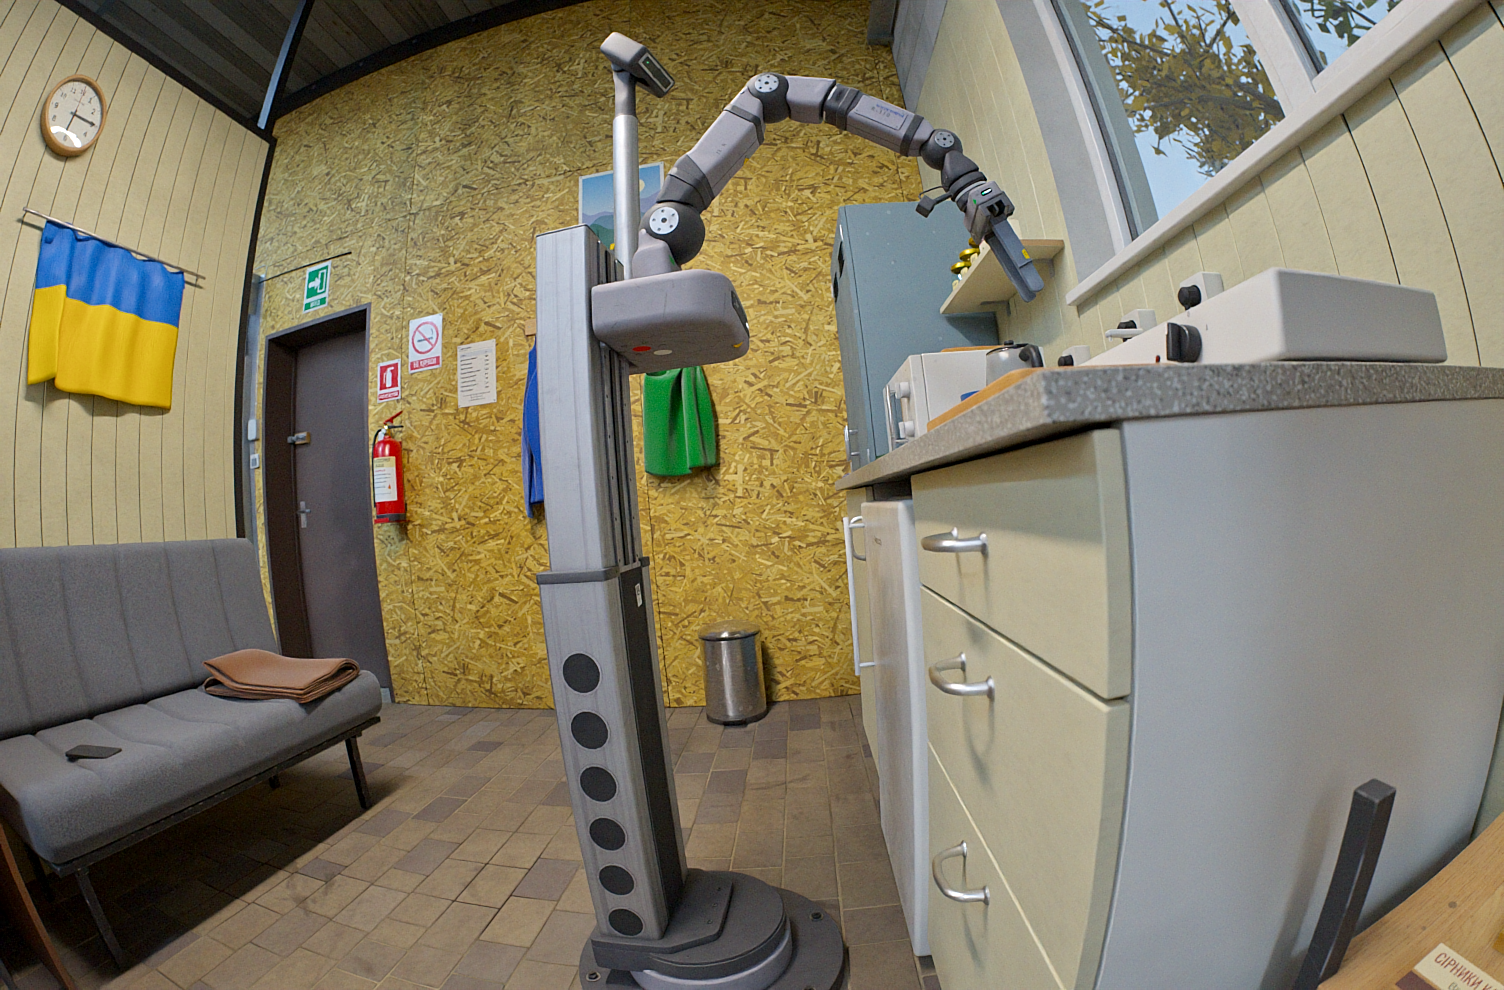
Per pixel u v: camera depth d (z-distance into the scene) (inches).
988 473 18.88
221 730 37.04
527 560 102.43
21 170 23.92
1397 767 10.28
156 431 52.11
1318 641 10.76
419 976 31.15
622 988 30.94
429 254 105.57
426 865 47.56
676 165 34.90
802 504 99.81
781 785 66.62
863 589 62.52
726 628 90.89
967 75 66.59
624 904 31.63
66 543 36.68
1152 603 11.15
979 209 32.16
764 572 99.90
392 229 106.38
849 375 88.92
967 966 21.45
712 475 100.84
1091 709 11.92
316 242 107.87
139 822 24.68
